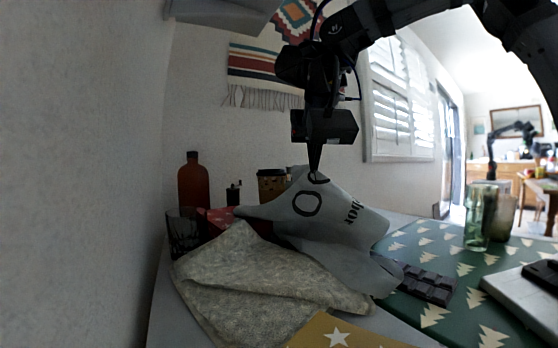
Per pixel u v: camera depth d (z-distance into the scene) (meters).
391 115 1.137
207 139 0.607
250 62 0.664
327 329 0.128
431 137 1.611
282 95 0.754
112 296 0.113
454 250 0.270
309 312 0.164
